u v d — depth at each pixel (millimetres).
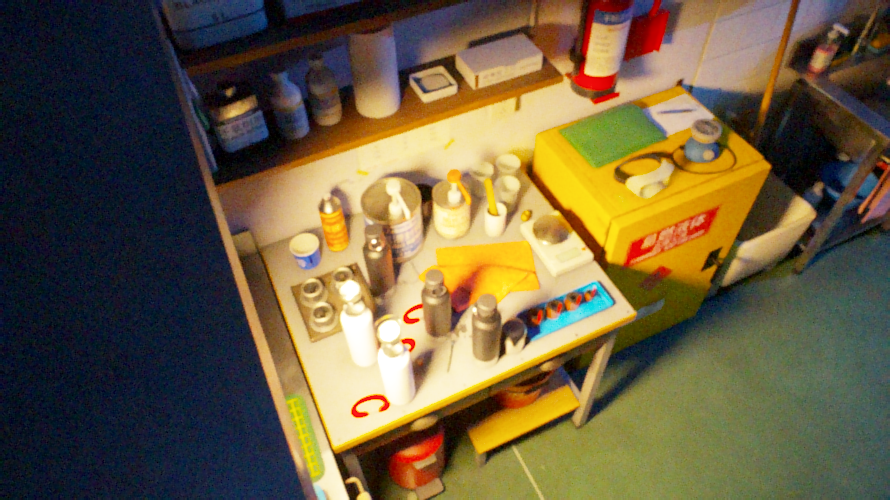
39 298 279
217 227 480
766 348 2537
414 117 1532
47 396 249
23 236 296
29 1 457
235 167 1433
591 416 2369
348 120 1530
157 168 459
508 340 1583
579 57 1762
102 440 258
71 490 231
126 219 381
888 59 2498
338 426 1525
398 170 1930
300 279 1812
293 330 1702
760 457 2253
